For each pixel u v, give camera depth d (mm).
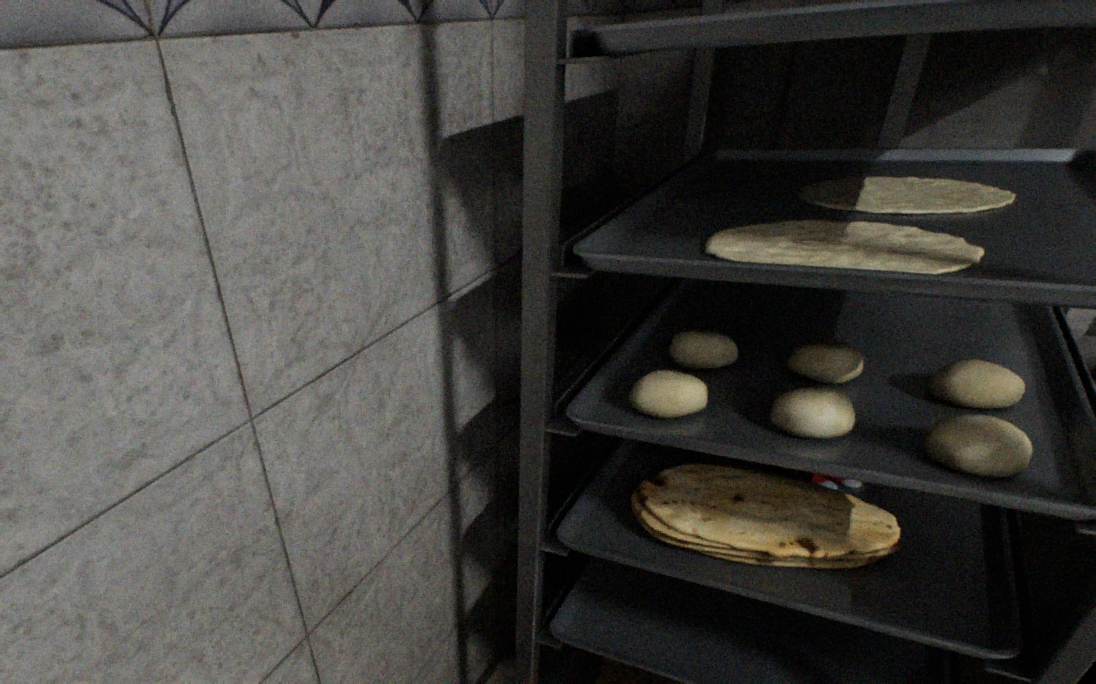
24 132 354
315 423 634
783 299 977
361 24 545
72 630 463
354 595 780
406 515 836
